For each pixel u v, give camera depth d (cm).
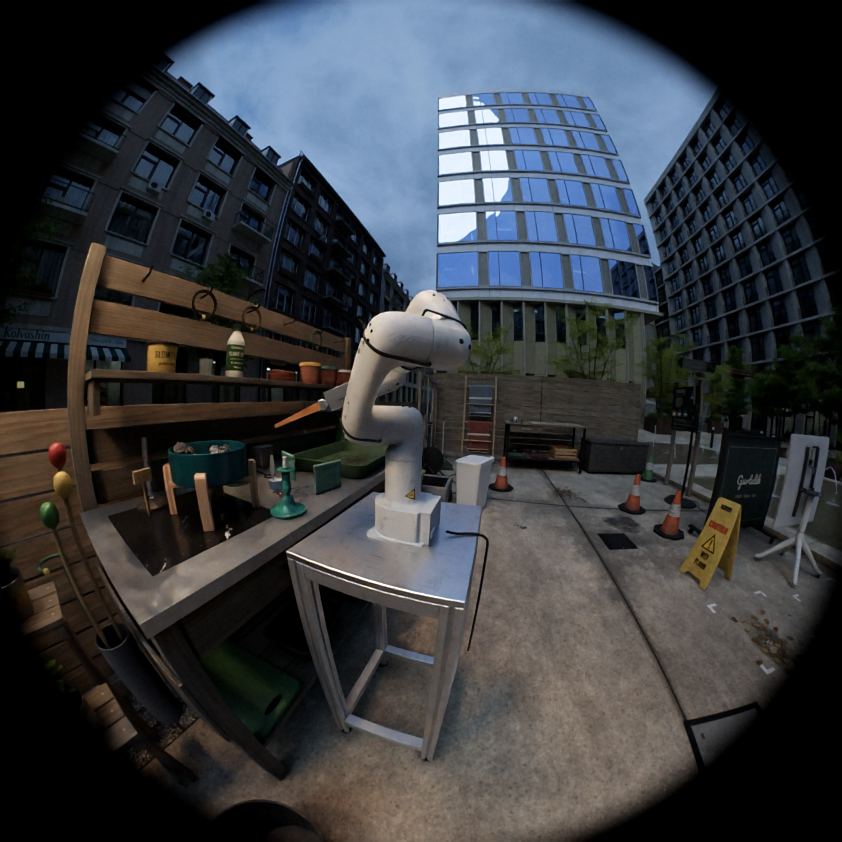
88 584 32.9
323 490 77.9
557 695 60.7
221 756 25.6
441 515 63.8
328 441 163.4
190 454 43.6
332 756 38.8
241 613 36.3
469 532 53.4
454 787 30.2
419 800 26.0
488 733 49.8
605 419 445.7
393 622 111.4
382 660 82.0
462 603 32.5
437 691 36.3
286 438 124.5
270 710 40.0
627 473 386.8
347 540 49.1
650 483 319.3
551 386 472.1
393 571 39.9
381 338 32.6
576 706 53.1
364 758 40.0
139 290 45.4
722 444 130.9
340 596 100.5
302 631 74.7
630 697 47.8
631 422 429.4
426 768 37.6
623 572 133.3
